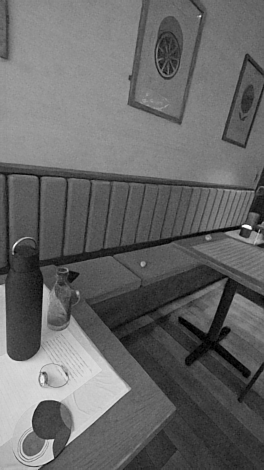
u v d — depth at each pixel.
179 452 1.005
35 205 1.235
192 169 2.378
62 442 0.370
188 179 2.396
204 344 1.566
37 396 0.432
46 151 1.360
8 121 1.183
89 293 1.229
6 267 1.325
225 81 2.208
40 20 1.118
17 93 1.164
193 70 1.851
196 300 2.155
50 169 1.299
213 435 1.093
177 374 1.371
